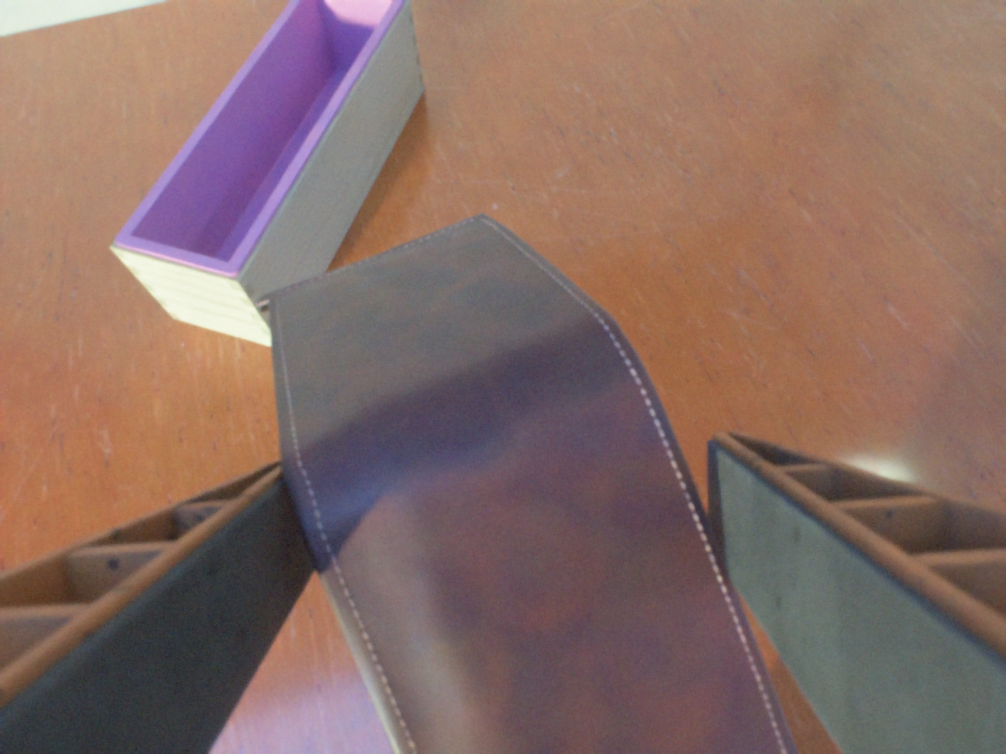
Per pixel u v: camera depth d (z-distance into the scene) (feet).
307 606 1.220
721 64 1.873
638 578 0.292
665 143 1.738
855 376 1.420
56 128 1.794
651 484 0.294
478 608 0.281
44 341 1.488
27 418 1.402
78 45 1.950
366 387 0.312
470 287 0.373
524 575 0.284
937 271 1.541
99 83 1.874
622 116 1.785
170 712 0.194
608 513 0.291
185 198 1.393
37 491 1.328
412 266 0.421
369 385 0.313
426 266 0.415
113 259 1.590
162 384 1.434
